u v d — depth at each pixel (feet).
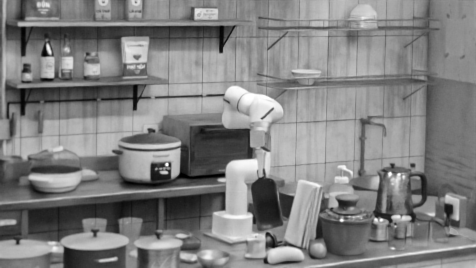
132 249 12.473
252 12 19.476
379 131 20.995
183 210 19.095
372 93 20.853
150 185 17.142
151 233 18.831
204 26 19.039
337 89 20.463
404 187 14.133
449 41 20.811
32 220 17.790
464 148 20.433
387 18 20.898
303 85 19.405
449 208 13.890
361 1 20.583
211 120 18.132
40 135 17.753
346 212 12.447
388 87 21.024
